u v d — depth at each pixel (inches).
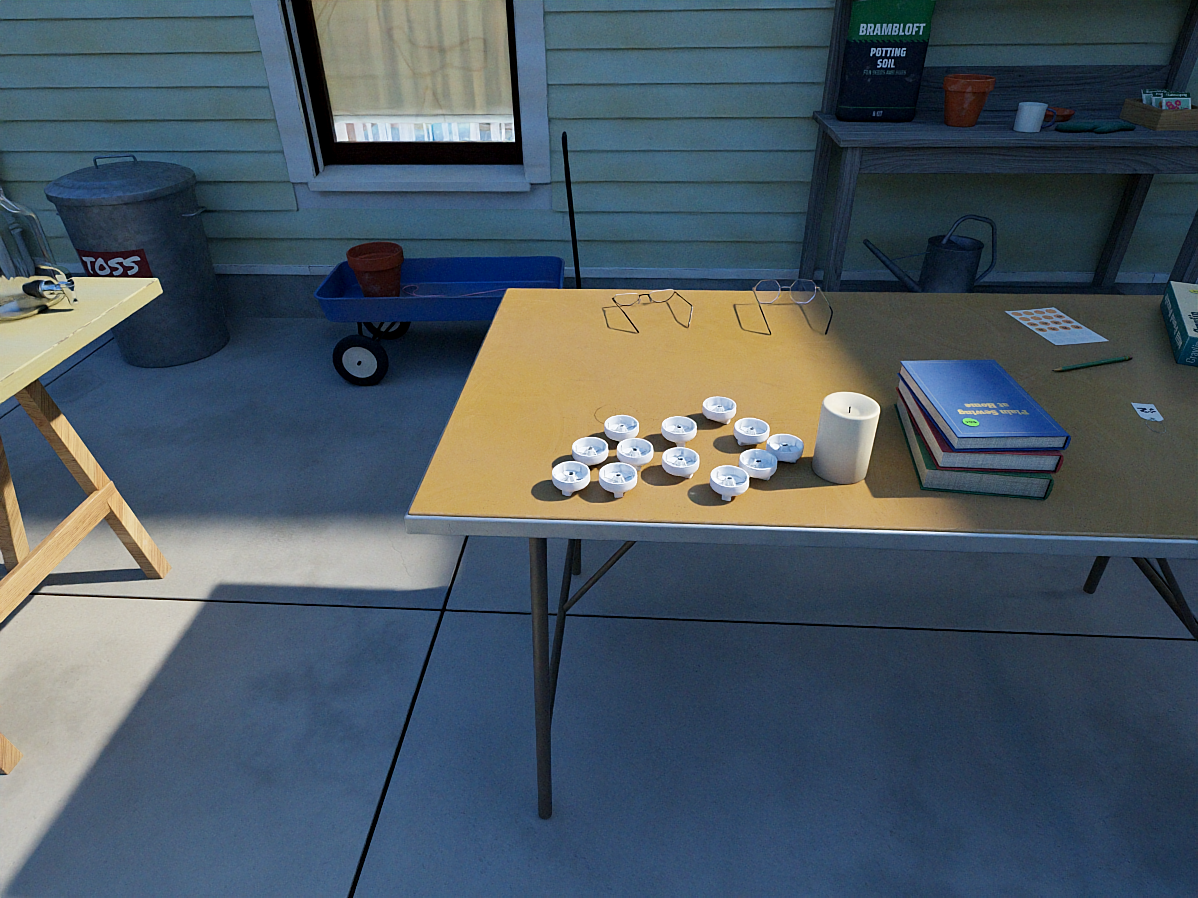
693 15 103.42
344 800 55.74
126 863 52.08
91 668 66.58
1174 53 100.42
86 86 113.46
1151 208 112.43
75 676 65.86
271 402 106.38
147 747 59.78
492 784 56.66
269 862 51.99
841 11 98.48
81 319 56.57
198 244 112.90
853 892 49.75
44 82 113.63
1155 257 116.35
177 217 108.08
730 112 109.34
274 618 71.32
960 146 90.67
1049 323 54.59
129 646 68.67
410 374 112.91
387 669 65.98
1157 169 91.50
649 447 40.15
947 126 96.28
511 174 117.36
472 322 128.70
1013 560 76.51
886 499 37.41
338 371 108.46
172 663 66.92
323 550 79.47
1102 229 114.65
